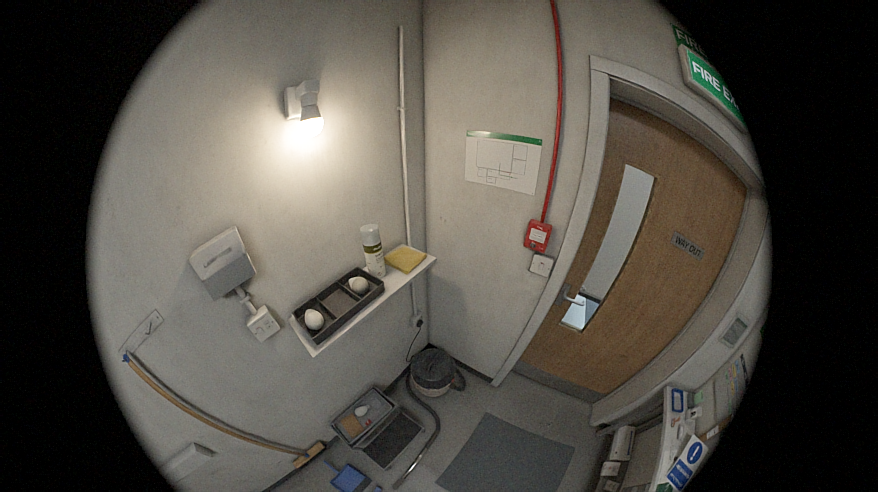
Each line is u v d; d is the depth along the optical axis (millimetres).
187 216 214
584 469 578
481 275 983
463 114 644
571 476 576
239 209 337
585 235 736
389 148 674
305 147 429
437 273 1181
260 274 436
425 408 1279
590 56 245
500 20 326
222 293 309
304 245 540
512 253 818
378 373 1162
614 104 381
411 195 876
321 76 351
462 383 1418
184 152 153
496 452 927
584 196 517
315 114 335
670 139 262
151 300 128
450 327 1373
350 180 598
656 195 422
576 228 583
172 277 195
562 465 690
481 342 1241
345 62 375
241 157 293
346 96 447
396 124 649
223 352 344
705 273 276
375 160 647
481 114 605
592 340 901
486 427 1112
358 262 754
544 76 395
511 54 405
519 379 1426
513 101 512
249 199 353
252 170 332
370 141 596
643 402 527
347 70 397
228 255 310
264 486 367
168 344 165
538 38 311
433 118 723
